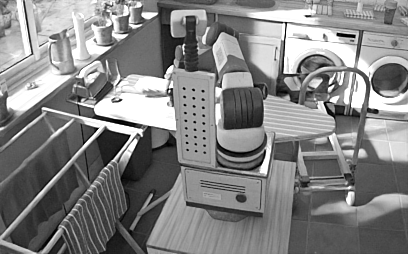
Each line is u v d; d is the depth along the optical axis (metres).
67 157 1.333
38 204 1.156
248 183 0.982
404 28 2.923
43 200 1.190
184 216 1.058
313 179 2.082
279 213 1.113
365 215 2.152
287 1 3.361
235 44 1.256
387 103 3.135
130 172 2.200
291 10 3.120
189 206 1.100
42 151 1.176
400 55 2.986
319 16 3.032
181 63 1.548
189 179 0.995
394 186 2.412
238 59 1.169
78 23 1.782
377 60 2.997
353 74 3.109
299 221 2.078
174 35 0.900
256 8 3.081
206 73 0.887
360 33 2.988
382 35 2.952
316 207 2.196
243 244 0.986
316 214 2.140
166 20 3.076
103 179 1.107
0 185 0.982
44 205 1.191
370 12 3.162
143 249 1.760
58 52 1.622
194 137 0.946
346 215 2.146
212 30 1.306
